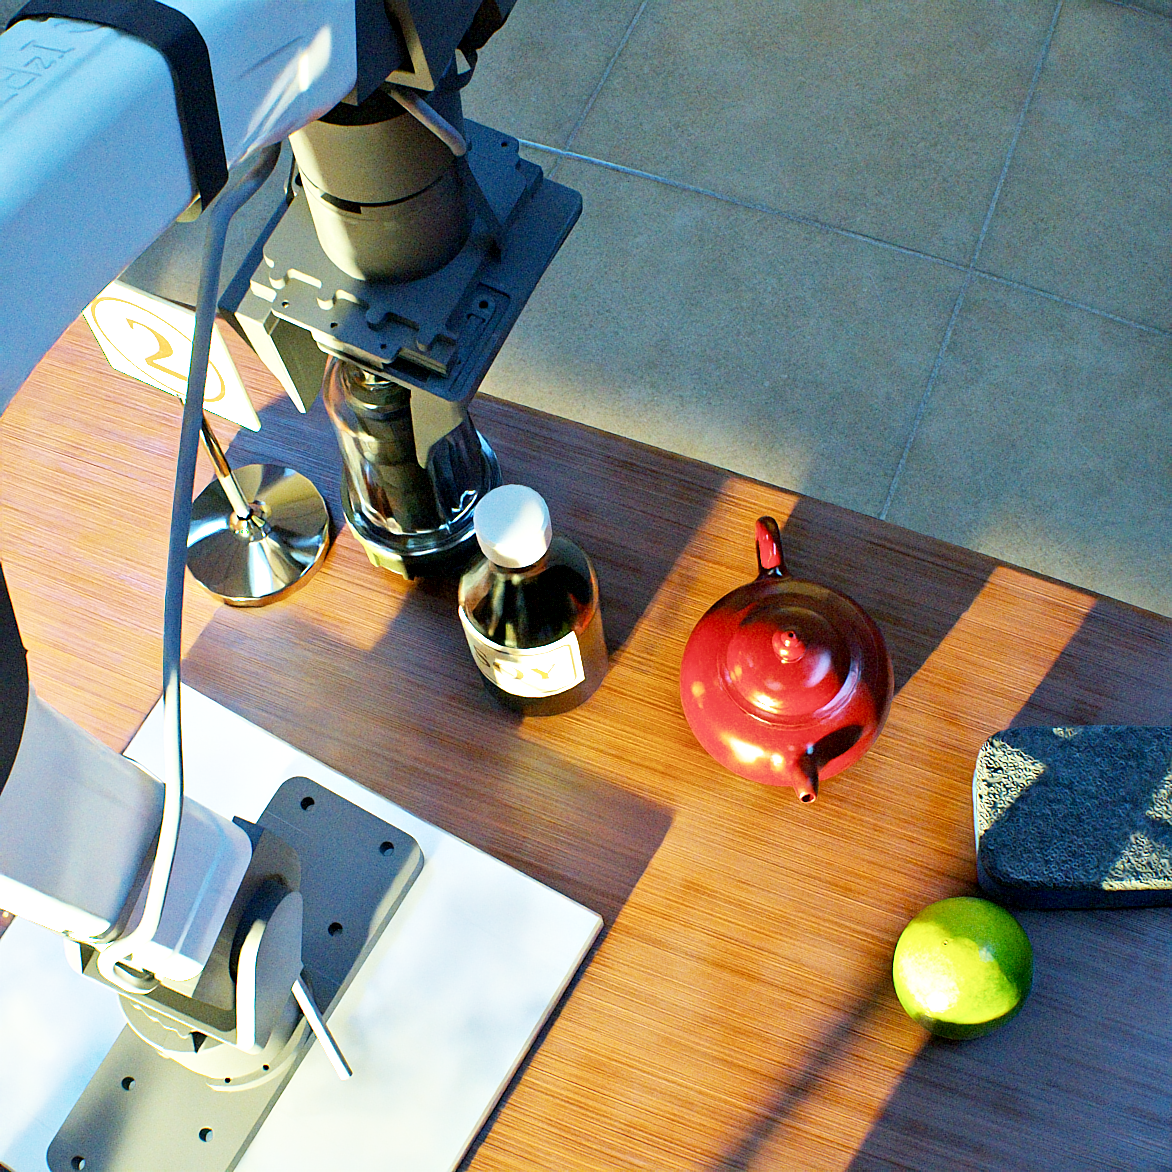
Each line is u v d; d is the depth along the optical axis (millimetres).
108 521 820
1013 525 1594
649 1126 680
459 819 742
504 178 616
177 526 459
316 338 618
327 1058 692
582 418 1682
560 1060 695
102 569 809
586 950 707
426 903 716
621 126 1833
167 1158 670
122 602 801
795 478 1635
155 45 377
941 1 1878
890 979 696
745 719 702
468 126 629
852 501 1619
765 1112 678
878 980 696
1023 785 689
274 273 607
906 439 1642
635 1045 695
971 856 714
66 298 374
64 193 359
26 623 801
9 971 718
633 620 773
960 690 746
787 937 708
